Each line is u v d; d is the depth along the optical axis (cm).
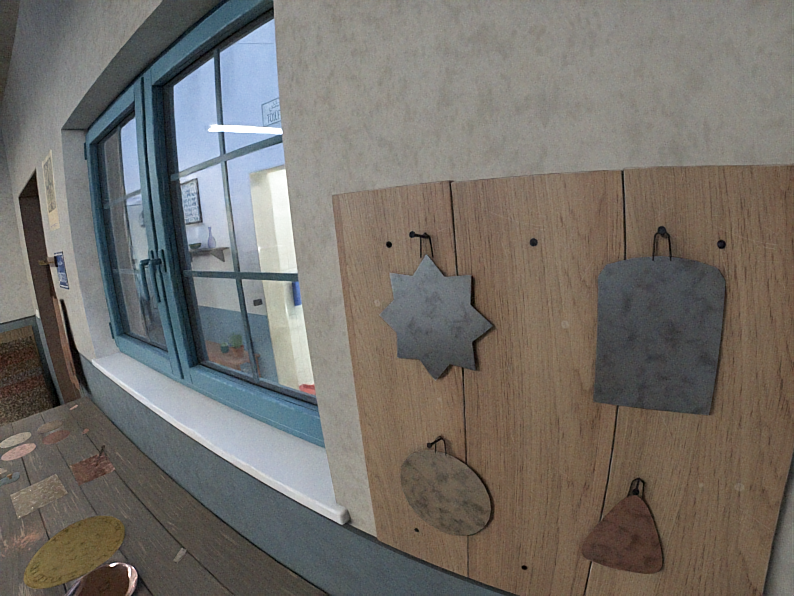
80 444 150.9
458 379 47.1
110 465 136.3
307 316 63.6
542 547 44.8
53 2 126.2
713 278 29.0
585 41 32.9
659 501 35.2
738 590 31.4
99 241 157.0
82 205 156.7
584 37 32.8
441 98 43.0
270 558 95.0
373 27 45.7
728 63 26.2
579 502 40.8
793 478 28.9
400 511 58.2
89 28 105.8
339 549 75.0
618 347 35.2
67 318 196.5
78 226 156.0
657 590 36.4
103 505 112.2
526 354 41.5
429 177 46.2
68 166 149.2
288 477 79.8
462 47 40.1
